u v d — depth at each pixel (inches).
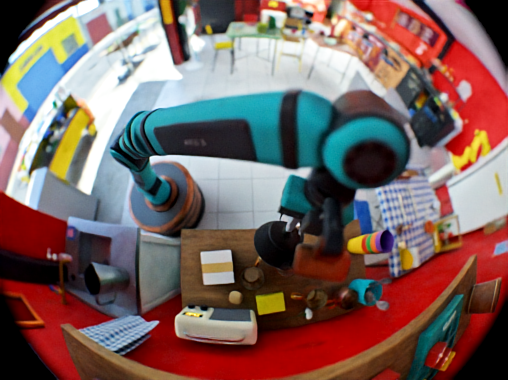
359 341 10.67
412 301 13.40
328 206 6.54
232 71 91.87
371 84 110.09
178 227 42.65
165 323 18.13
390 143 3.65
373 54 109.40
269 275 22.09
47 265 11.62
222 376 8.20
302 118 4.89
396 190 34.48
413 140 86.57
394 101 58.72
